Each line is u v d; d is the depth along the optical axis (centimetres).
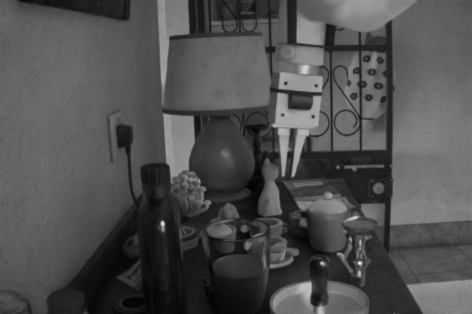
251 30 224.4
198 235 90.8
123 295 67.7
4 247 50.8
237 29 224.5
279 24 79.2
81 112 77.0
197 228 99.7
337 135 236.9
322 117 235.4
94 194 82.1
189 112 104.2
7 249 51.4
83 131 77.8
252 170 115.5
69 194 71.0
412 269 220.4
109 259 79.4
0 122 51.1
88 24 80.2
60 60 68.4
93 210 81.3
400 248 245.2
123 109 101.6
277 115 80.3
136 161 111.2
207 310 67.2
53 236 64.4
